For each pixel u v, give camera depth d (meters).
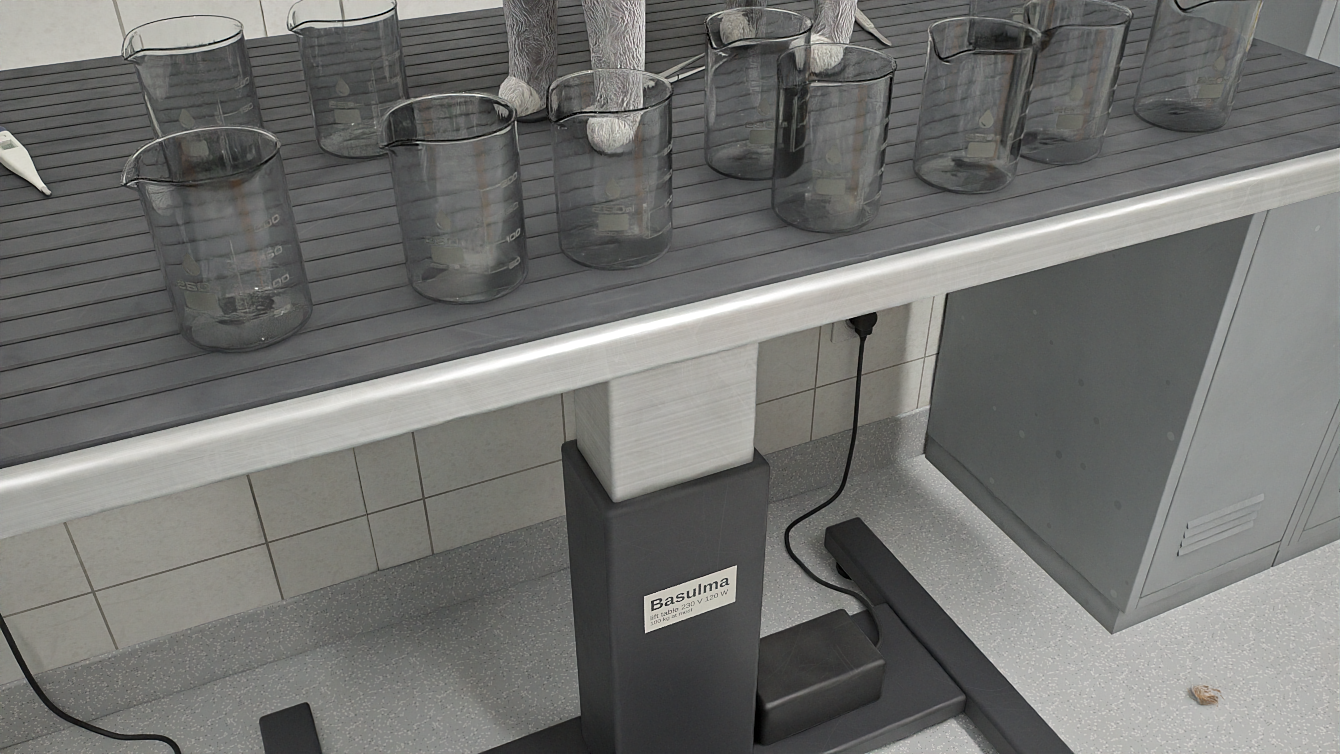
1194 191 0.726
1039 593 1.593
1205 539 1.479
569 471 1.061
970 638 1.522
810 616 1.556
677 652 1.124
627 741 1.166
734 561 1.089
